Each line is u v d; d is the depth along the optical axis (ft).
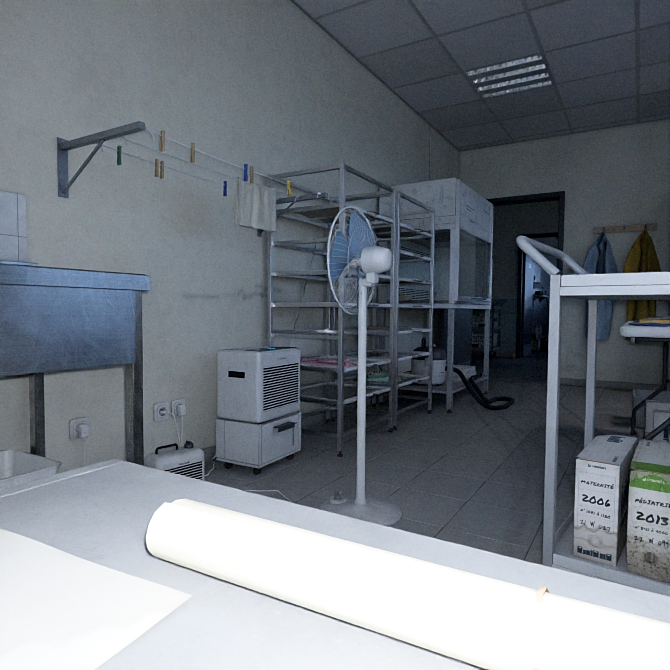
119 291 4.738
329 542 0.986
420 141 16.310
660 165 16.386
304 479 7.822
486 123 16.776
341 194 8.826
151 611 0.963
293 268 10.574
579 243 17.685
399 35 11.473
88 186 6.618
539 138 18.174
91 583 1.062
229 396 8.071
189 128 8.050
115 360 4.725
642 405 10.694
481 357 28.823
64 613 0.963
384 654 0.860
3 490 1.616
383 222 10.687
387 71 13.203
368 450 9.473
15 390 5.920
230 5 8.748
